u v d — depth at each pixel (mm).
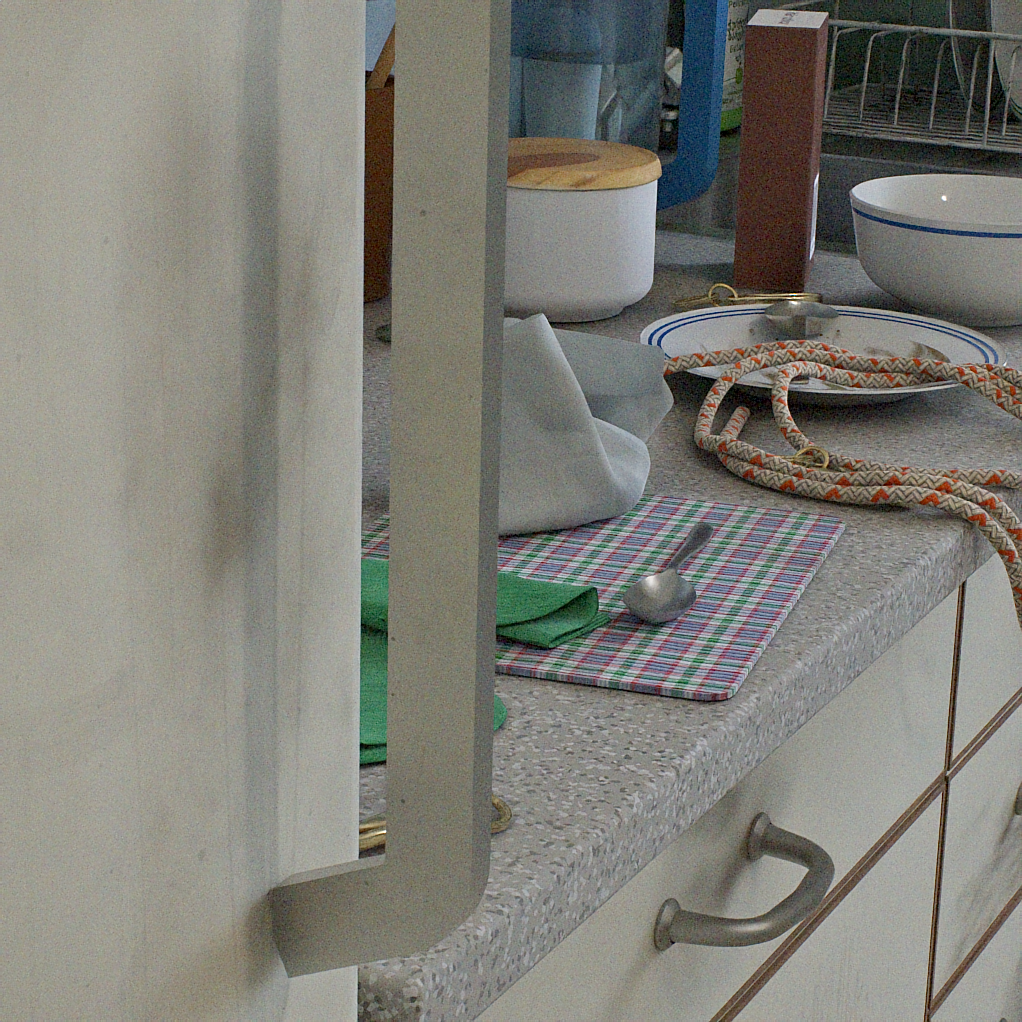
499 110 583
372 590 1020
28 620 552
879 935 1304
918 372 1355
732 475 1250
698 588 1079
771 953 1157
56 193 537
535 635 1003
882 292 1647
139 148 560
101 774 586
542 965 929
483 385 598
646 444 1298
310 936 662
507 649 1005
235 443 614
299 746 664
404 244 597
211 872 635
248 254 606
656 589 1057
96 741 582
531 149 1566
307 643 660
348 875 651
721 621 1041
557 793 883
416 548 617
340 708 681
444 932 642
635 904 1000
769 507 1202
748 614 1050
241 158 597
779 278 1640
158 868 613
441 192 589
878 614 1085
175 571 600
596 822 861
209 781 628
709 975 1088
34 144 528
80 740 576
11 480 539
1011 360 1484
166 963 623
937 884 1385
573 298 1520
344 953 658
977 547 1204
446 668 622
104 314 559
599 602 1060
